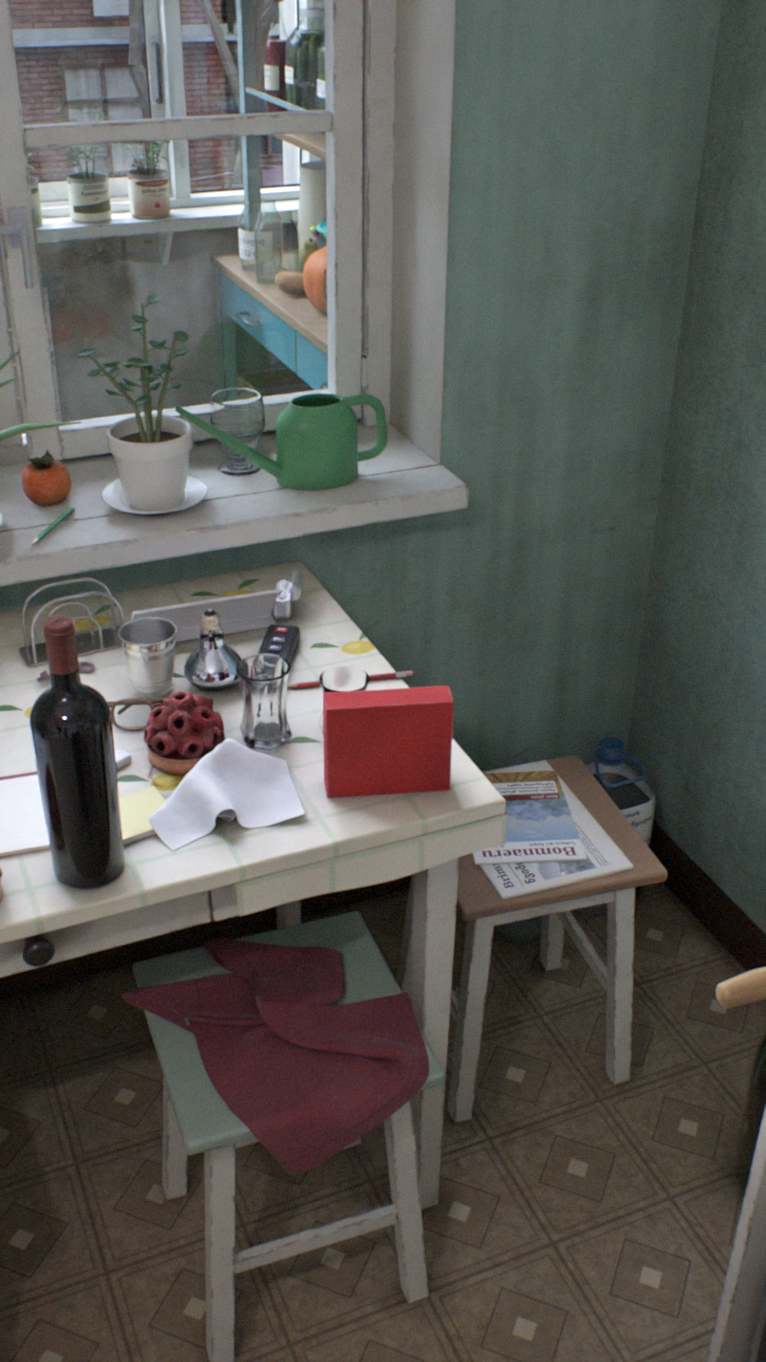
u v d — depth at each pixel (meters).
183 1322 1.797
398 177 2.077
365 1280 1.854
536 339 2.104
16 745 1.649
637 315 2.157
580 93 1.936
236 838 1.493
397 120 2.041
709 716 2.343
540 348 2.114
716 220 2.063
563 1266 1.876
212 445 2.204
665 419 2.280
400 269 2.137
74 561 1.866
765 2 1.871
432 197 1.981
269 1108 1.552
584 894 1.909
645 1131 2.080
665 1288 1.848
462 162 1.915
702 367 2.167
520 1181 1.998
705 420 2.188
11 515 1.953
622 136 1.995
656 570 2.409
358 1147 2.049
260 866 1.459
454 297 2.012
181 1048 1.635
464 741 2.452
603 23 1.899
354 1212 1.949
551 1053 2.217
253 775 1.572
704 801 2.411
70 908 1.389
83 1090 2.140
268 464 2.030
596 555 2.364
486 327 2.058
